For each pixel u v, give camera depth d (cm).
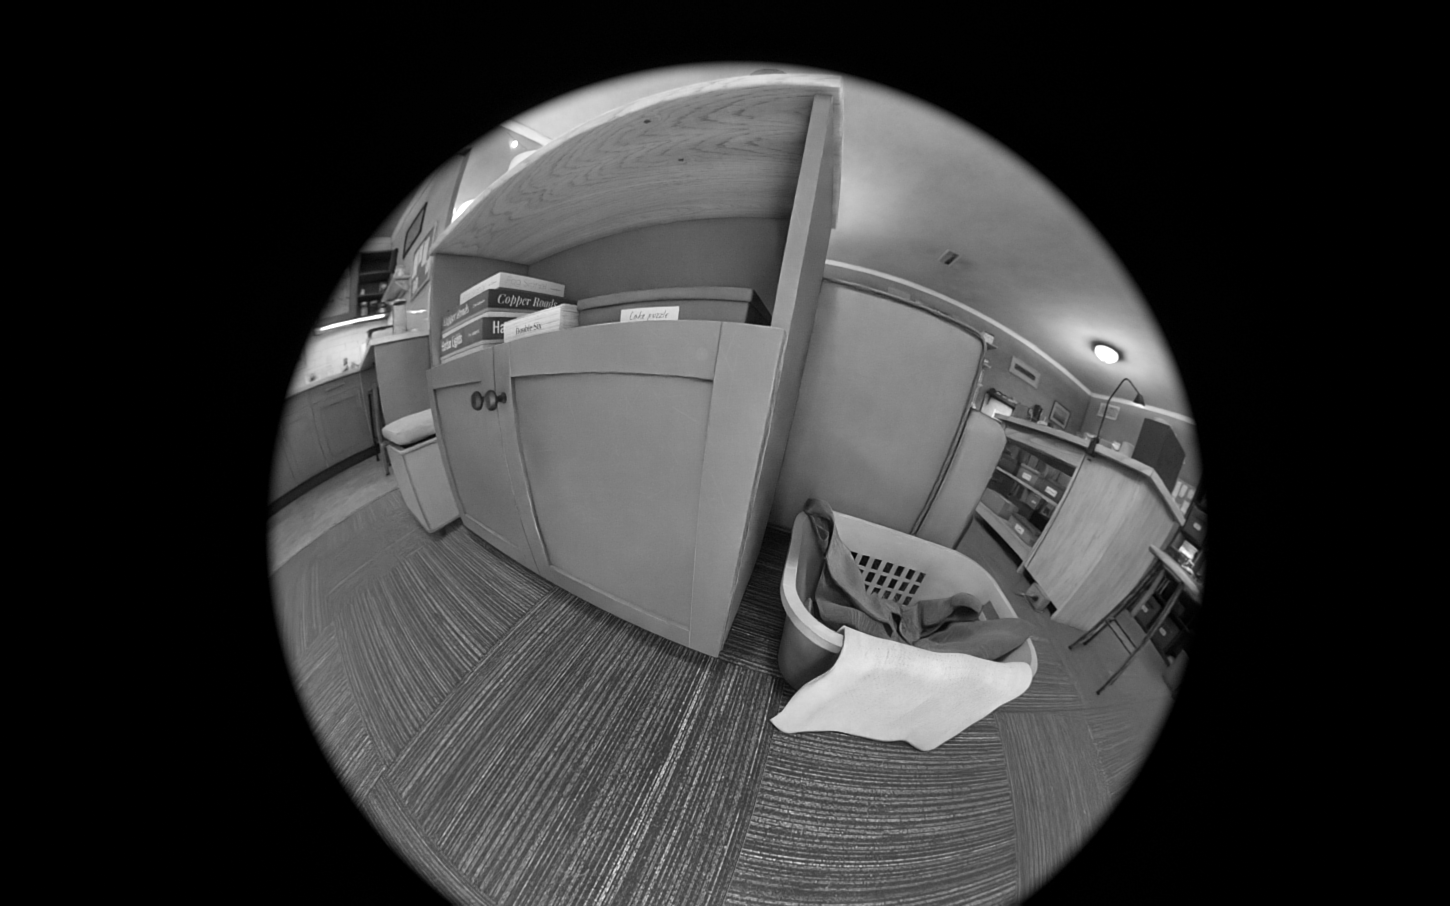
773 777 32.3
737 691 45.7
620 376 24.2
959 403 41.8
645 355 21.7
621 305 25.6
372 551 41.4
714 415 23.2
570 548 42.2
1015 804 18.3
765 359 19.4
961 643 39.0
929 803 25.3
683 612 40.9
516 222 20.1
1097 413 148.3
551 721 32.5
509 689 34.1
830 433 54.5
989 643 33.7
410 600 37.7
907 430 48.8
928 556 55.1
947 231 91.7
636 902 11.9
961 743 34.7
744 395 21.5
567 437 30.2
